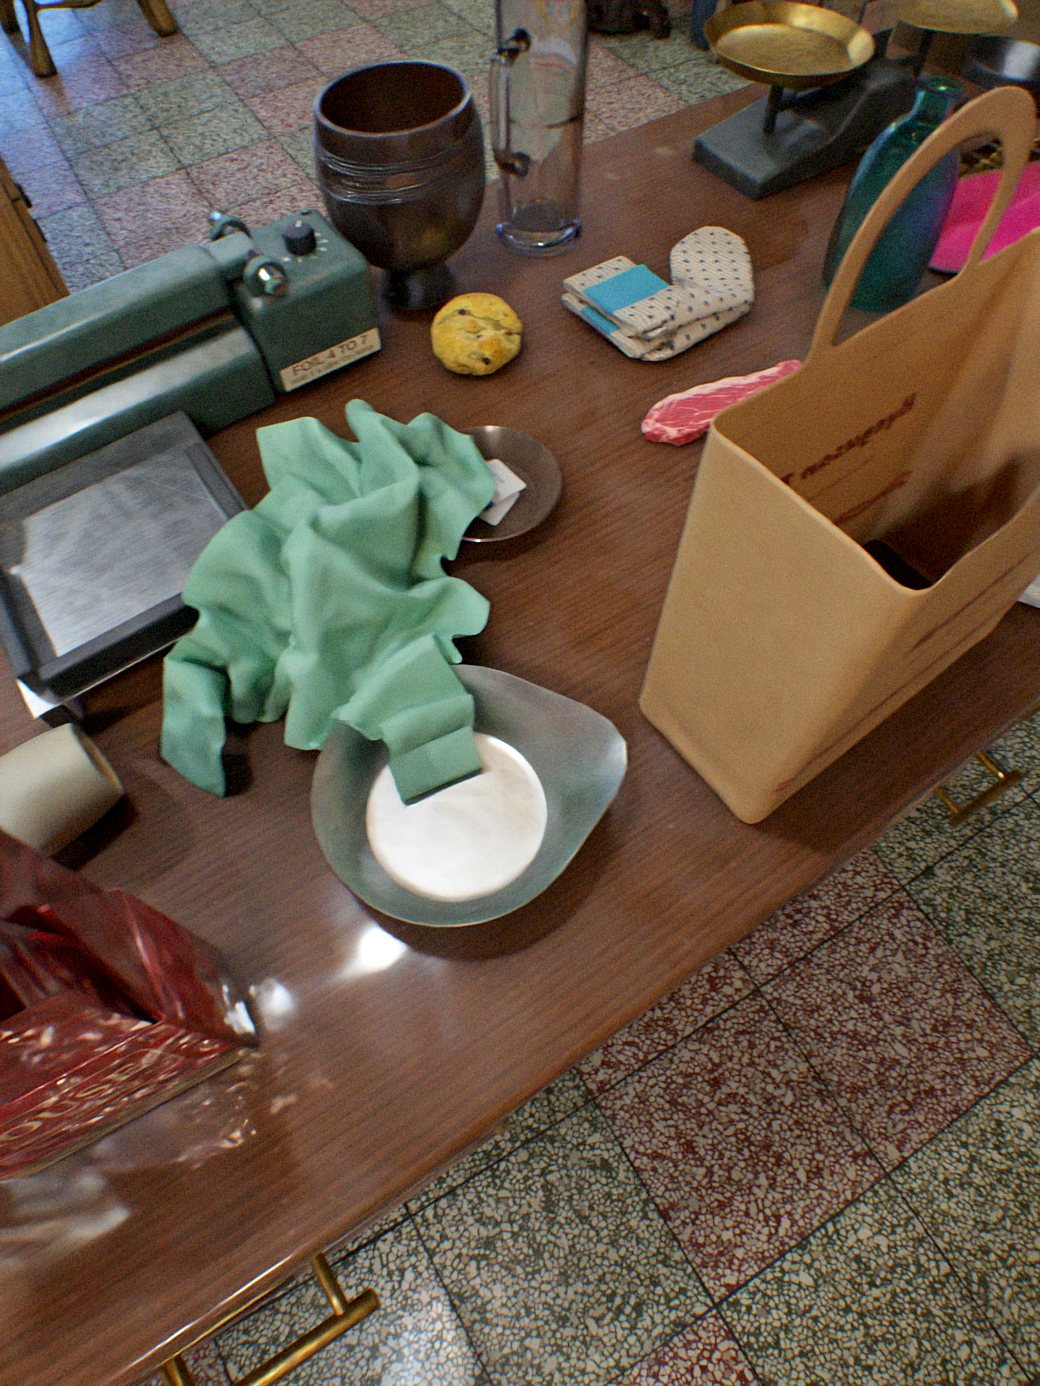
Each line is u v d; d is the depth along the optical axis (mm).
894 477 492
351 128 624
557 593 542
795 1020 1228
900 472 495
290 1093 399
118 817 473
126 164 2479
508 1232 1101
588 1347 1031
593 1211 1111
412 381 646
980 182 726
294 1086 400
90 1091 315
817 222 742
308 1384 1016
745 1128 1157
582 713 452
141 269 547
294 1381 1018
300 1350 442
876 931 1289
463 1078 401
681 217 748
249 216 2304
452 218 598
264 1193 377
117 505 541
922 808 1387
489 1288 1068
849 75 676
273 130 2545
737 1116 1165
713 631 378
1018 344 404
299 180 2390
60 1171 382
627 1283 1067
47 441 550
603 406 627
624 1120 1168
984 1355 1005
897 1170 1121
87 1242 367
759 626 344
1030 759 1425
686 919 436
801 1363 1013
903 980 1250
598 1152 1148
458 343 619
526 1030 411
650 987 420
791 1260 1073
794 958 1273
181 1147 387
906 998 1237
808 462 390
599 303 645
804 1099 1173
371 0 3026
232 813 472
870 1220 1092
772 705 369
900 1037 1210
